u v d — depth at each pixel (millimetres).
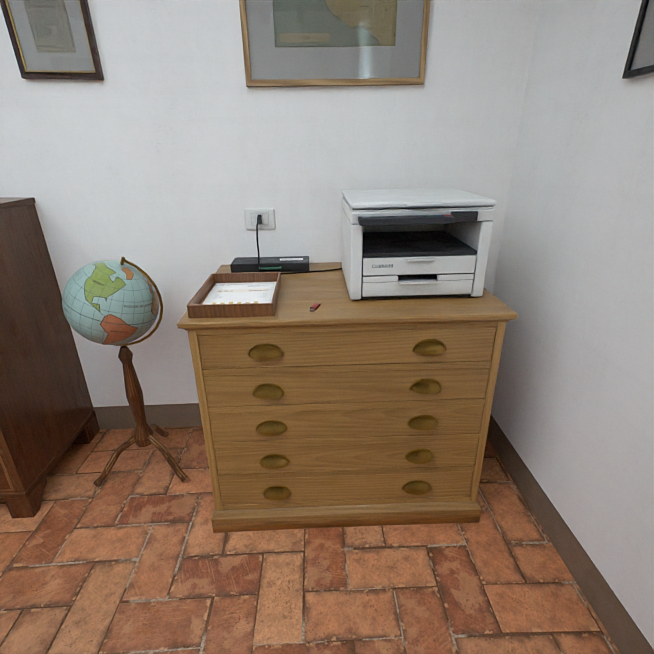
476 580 1289
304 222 1648
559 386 1329
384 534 1440
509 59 1456
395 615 1197
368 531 1451
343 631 1160
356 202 1158
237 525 1446
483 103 1506
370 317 1152
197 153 1536
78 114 1475
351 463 1377
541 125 1398
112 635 1165
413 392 1276
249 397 1262
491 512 1523
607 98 1095
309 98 1478
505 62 1459
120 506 1572
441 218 1127
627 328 1040
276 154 1546
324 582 1287
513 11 1403
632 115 1013
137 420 1642
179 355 1860
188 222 1632
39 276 1598
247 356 1206
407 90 1480
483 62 1456
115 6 1360
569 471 1293
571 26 1239
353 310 1203
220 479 1382
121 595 1265
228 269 1629
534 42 1436
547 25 1360
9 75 1425
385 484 1419
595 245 1146
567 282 1273
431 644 1129
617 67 1060
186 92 1459
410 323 1176
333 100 1484
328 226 1657
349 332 1188
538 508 1481
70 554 1395
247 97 1471
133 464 1778
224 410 1275
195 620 1194
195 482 1674
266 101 1477
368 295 1260
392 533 1443
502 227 1685
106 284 1337
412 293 1262
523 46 1443
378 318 1150
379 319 1151
